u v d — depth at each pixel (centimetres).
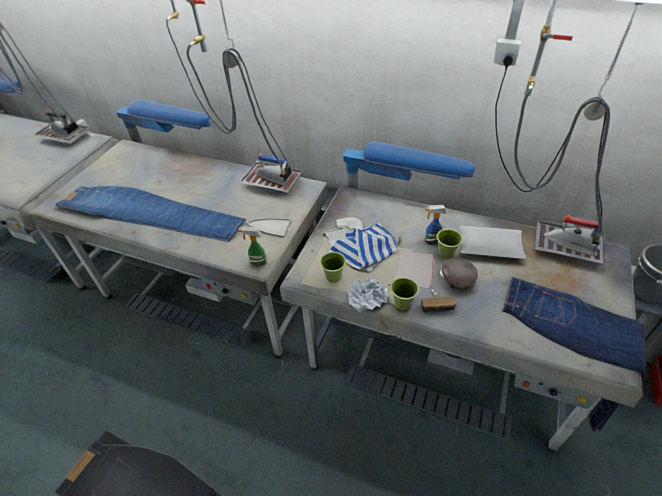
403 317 193.0
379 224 231.5
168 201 253.4
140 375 273.1
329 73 247.1
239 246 227.2
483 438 238.8
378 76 237.6
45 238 284.9
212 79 279.8
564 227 207.5
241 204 250.2
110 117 340.3
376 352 277.6
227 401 259.2
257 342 286.1
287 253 229.0
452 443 237.5
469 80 221.4
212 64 272.1
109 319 303.5
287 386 264.2
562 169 234.9
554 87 209.0
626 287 199.3
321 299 203.0
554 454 231.8
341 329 290.3
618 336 180.9
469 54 213.0
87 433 249.5
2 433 251.4
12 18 307.9
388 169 242.4
